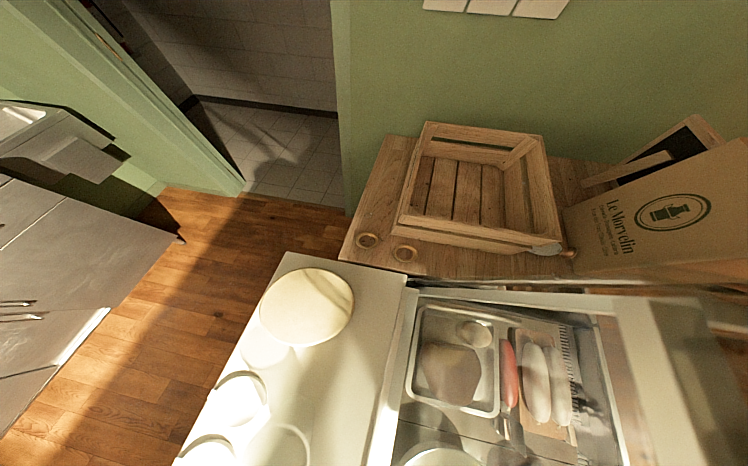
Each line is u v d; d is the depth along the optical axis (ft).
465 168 2.072
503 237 1.329
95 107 3.041
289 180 5.827
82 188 4.142
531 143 1.712
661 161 1.568
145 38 5.758
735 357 3.786
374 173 2.069
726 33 1.199
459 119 2.054
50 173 2.963
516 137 1.737
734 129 1.656
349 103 2.131
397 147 2.261
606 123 1.810
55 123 2.870
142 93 2.921
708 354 0.480
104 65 2.519
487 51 1.499
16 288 2.518
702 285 1.535
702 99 1.514
